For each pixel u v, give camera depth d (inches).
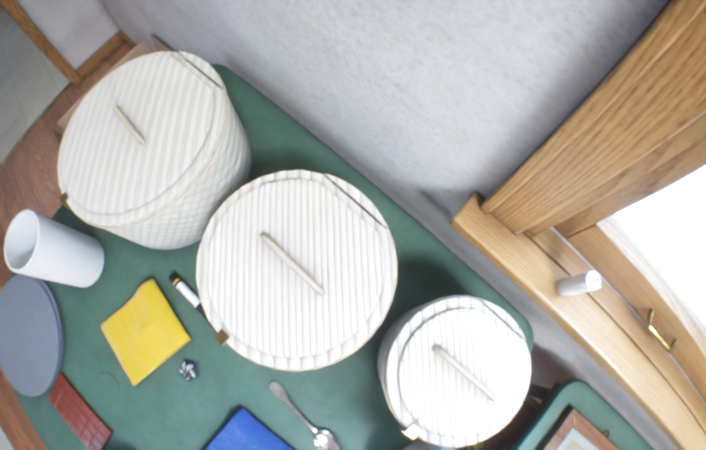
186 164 16.12
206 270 15.48
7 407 40.41
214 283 15.31
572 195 10.29
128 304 20.29
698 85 4.44
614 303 14.13
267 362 14.60
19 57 65.14
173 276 20.58
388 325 20.48
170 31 32.39
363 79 15.38
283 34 17.02
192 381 19.32
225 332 14.85
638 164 7.83
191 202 17.47
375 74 14.40
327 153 23.57
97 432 17.68
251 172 23.17
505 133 11.41
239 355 19.87
